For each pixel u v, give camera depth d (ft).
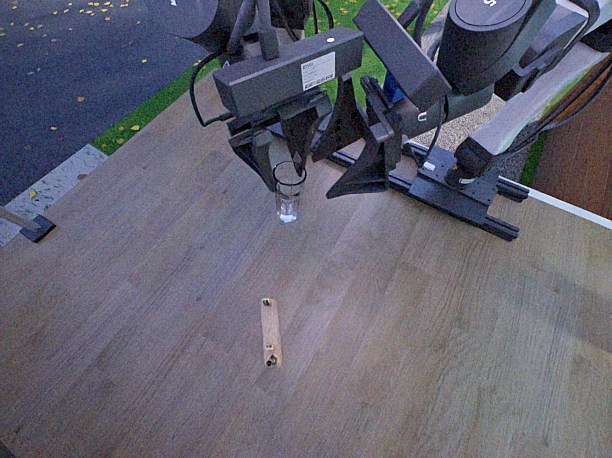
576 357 1.752
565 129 5.854
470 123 6.815
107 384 1.694
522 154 6.347
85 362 1.751
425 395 1.660
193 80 0.713
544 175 5.590
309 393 1.668
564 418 1.605
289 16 1.491
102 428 1.592
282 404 1.642
